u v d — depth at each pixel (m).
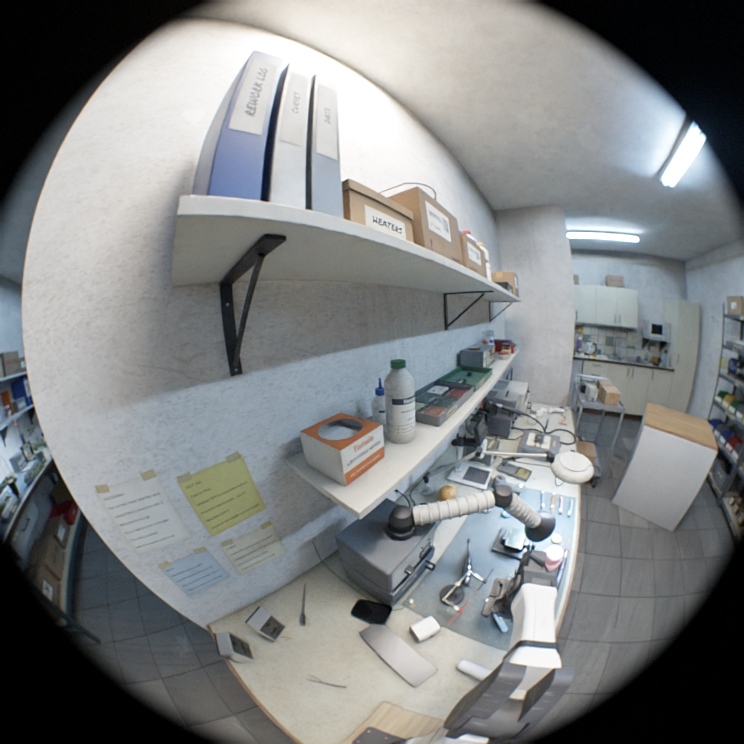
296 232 0.195
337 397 0.576
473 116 0.645
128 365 0.228
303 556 0.520
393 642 0.279
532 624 0.111
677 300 1.109
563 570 0.342
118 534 0.170
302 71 0.115
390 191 0.640
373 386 0.675
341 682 0.169
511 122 0.605
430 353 0.920
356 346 0.607
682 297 1.165
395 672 0.198
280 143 0.147
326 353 0.537
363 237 0.236
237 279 0.317
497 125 0.669
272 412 0.445
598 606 0.343
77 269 0.124
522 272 1.914
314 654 0.246
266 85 0.100
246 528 0.396
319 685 0.154
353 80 0.400
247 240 0.187
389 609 0.369
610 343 2.448
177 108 0.126
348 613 0.383
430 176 0.839
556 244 1.574
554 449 0.884
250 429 0.410
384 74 0.417
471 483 0.864
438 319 0.950
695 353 0.955
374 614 0.362
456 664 0.193
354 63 0.342
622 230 1.311
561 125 0.456
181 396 0.305
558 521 0.541
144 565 0.192
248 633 0.268
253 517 0.411
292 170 0.167
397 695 0.130
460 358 1.125
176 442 0.297
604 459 1.540
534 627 0.104
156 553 0.224
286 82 0.113
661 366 1.536
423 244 0.386
